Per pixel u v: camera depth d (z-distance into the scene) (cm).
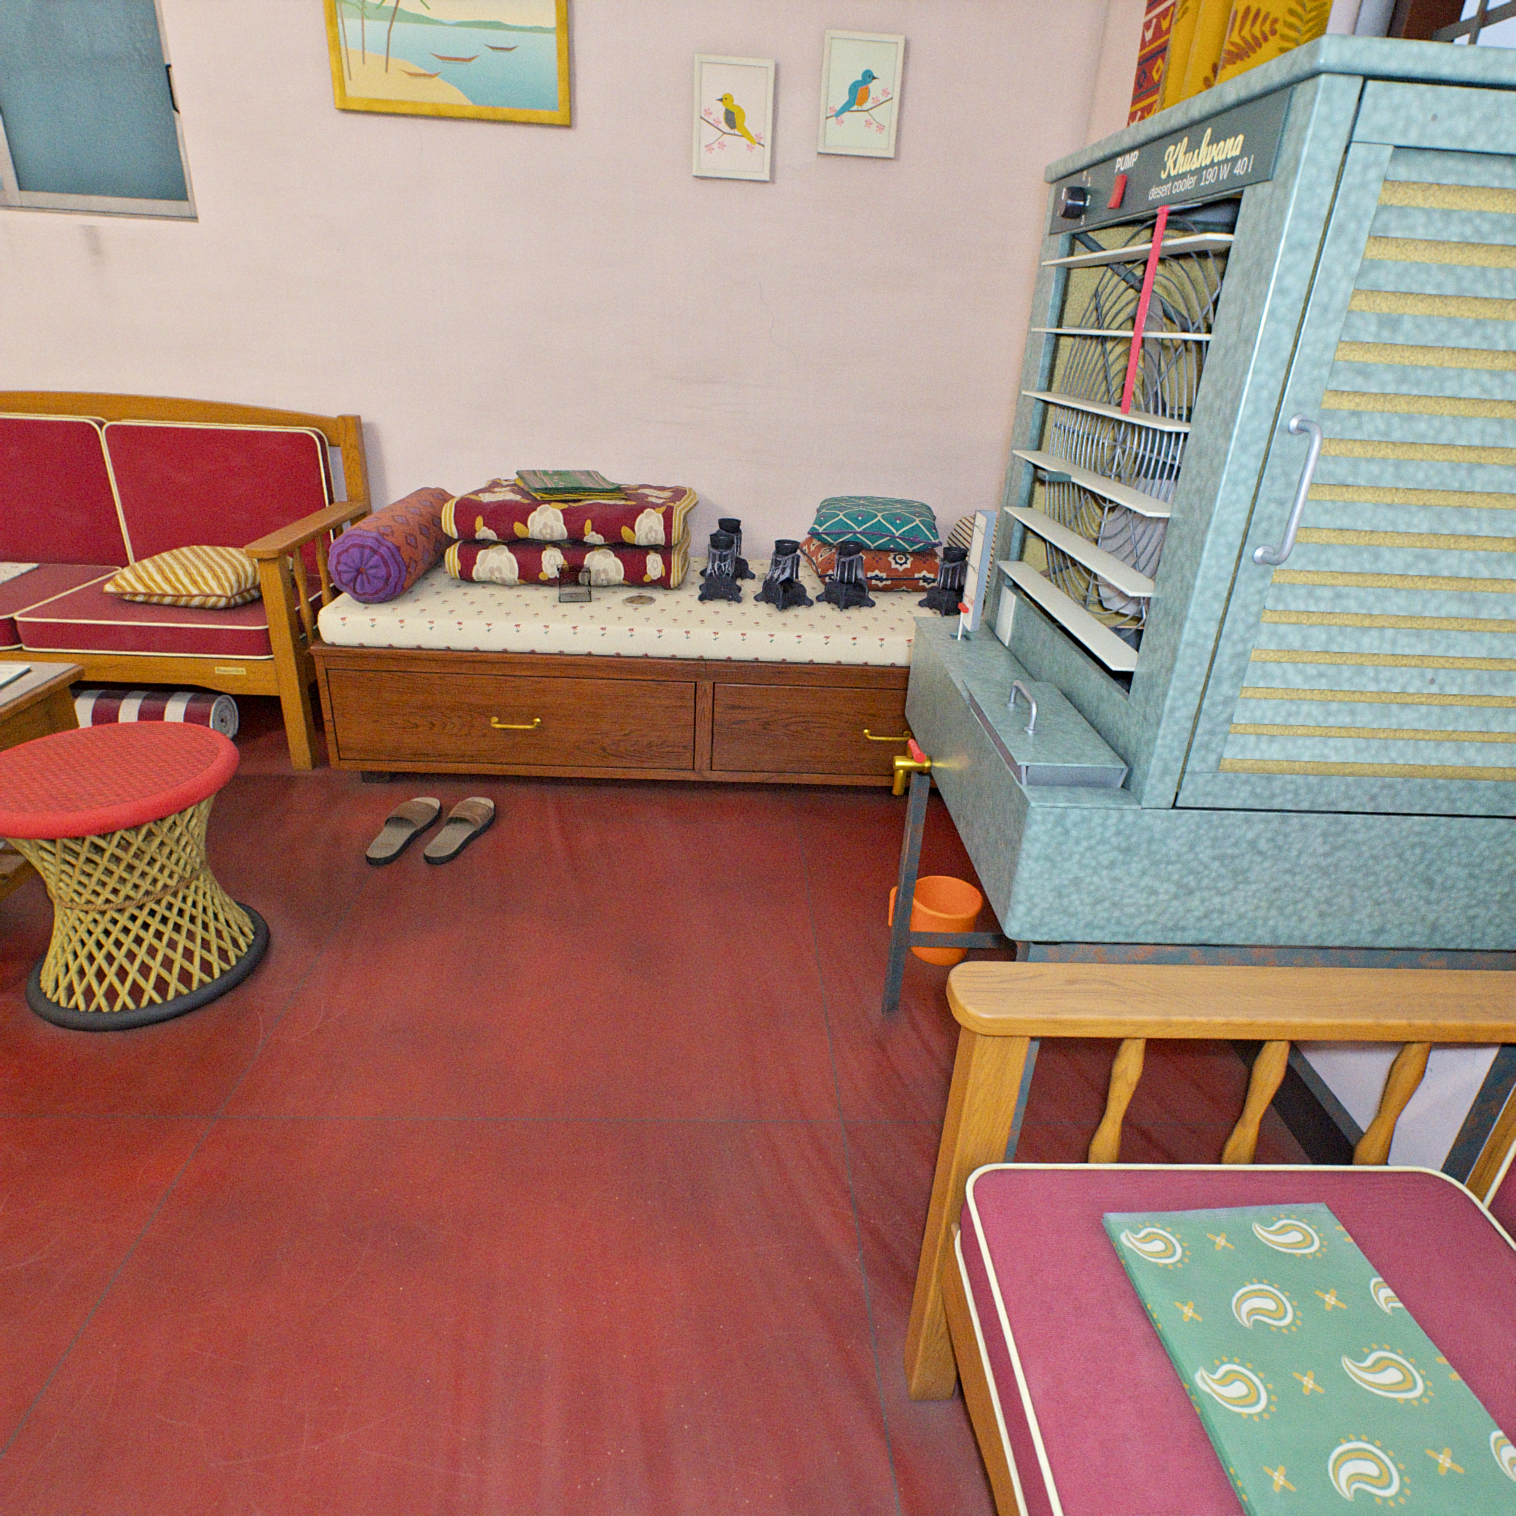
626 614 224.9
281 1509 93.8
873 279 258.0
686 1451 100.5
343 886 193.1
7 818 135.0
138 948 153.4
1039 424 124.0
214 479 256.3
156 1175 128.1
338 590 264.3
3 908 180.3
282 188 243.3
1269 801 85.7
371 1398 103.7
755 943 183.0
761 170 244.9
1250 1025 82.2
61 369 258.8
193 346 257.8
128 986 153.0
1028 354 121.0
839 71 236.6
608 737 228.5
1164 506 85.3
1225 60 142.6
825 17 233.2
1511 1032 83.9
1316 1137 139.8
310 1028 155.3
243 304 254.1
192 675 227.7
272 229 247.1
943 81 239.7
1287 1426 67.6
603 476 276.8
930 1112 145.9
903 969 163.7
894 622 230.5
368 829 214.3
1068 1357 73.2
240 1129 135.9
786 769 234.2
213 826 211.8
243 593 229.7
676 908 192.3
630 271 254.7
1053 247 113.2
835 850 217.0
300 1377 105.3
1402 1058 90.8
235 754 158.7
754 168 244.6
